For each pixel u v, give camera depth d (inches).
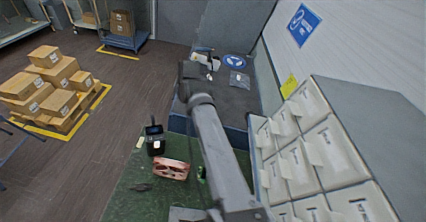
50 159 58.58
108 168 58.37
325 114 10.02
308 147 10.02
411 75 12.07
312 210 9.26
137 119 74.60
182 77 15.25
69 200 50.59
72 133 66.52
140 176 25.43
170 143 29.93
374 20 15.77
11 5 114.75
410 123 9.35
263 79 37.68
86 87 74.51
